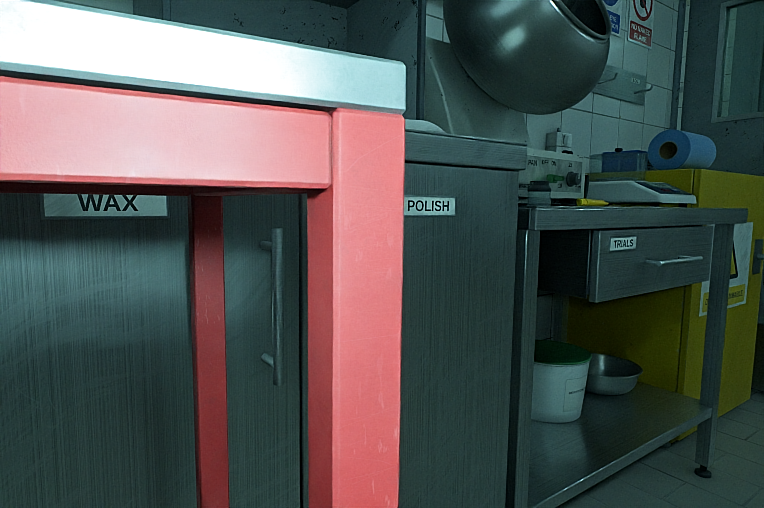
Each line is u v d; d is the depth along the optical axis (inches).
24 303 16.88
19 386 17.02
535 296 34.91
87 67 4.39
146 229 18.91
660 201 52.89
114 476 19.07
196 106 4.90
